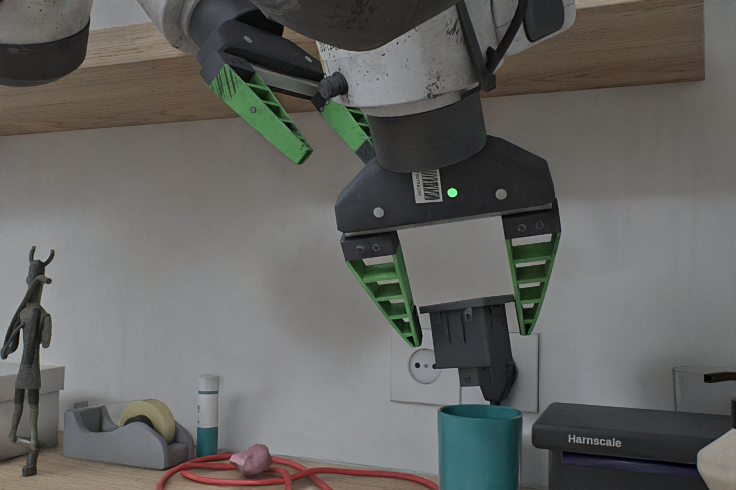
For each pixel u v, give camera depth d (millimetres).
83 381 1086
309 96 560
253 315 982
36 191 1136
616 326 808
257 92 460
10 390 912
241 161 998
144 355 1046
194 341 1015
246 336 984
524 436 841
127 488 798
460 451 713
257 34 509
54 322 1112
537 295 431
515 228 408
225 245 1002
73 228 1105
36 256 1130
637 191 805
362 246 427
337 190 942
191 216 1025
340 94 363
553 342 833
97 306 1082
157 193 1049
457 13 337
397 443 898
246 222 991
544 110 847
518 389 836
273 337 969
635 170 807
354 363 924
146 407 904
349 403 924
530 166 389
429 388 875
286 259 966
